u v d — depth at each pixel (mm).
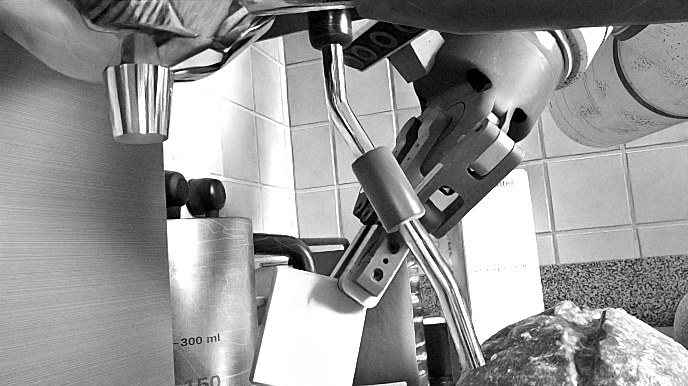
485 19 111
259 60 864
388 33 308
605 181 796
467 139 278
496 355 354
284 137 924
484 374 346
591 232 797
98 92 218
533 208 821
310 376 292
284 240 412
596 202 797
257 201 803
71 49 126
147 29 121
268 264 685
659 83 415
